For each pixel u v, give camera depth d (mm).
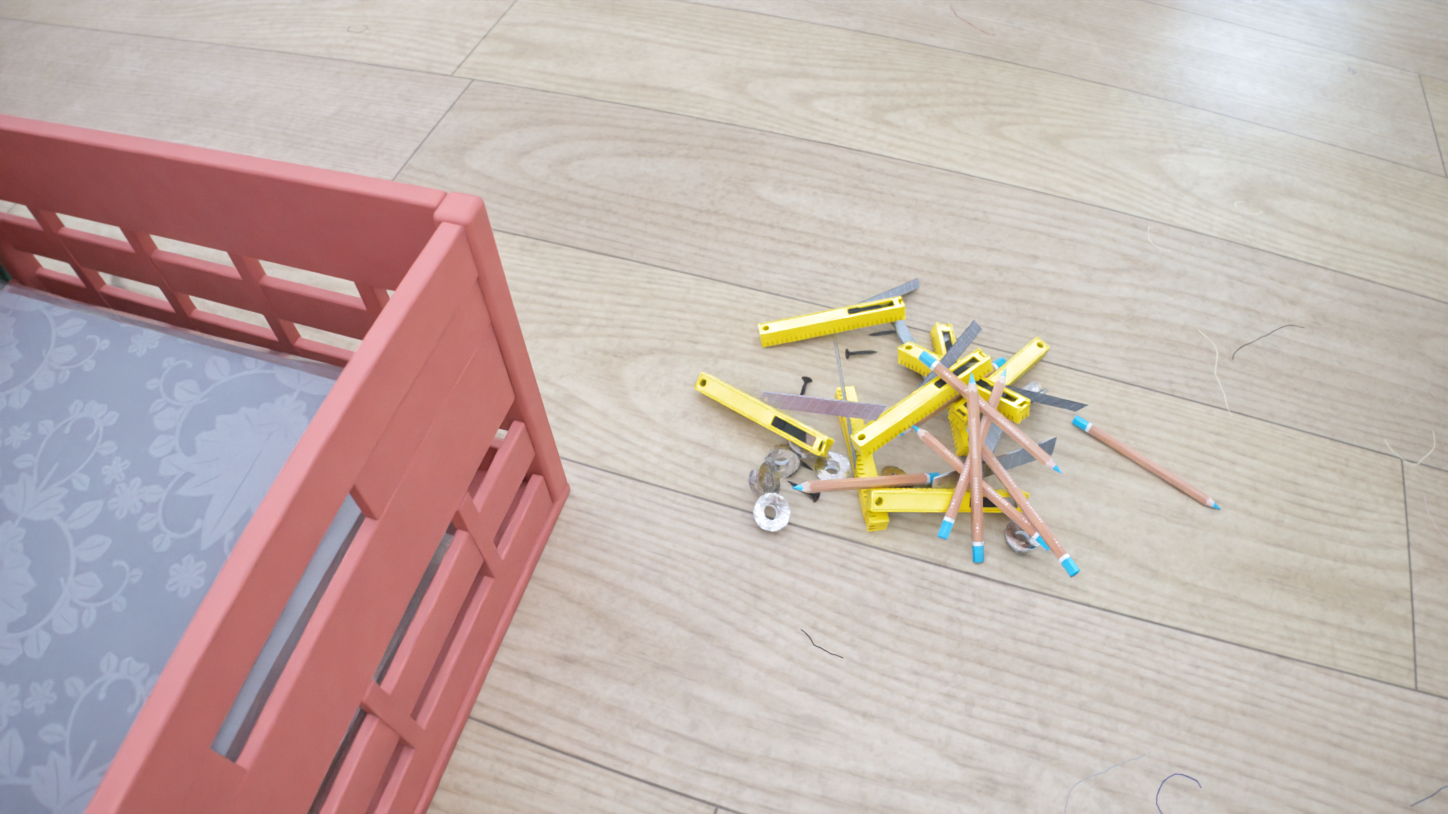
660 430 677
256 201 467
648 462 663
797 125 867
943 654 578
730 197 812
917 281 744
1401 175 834
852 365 707
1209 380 694
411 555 449
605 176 832
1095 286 749
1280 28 977
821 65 921
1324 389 687
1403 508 625
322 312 542
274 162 451
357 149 867
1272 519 624
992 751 542
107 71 977
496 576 559
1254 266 762
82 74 978
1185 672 564
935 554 618
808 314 714
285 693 366
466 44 960
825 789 533
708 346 720
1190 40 956
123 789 276
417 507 445
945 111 878
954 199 808
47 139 481
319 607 388
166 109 925
